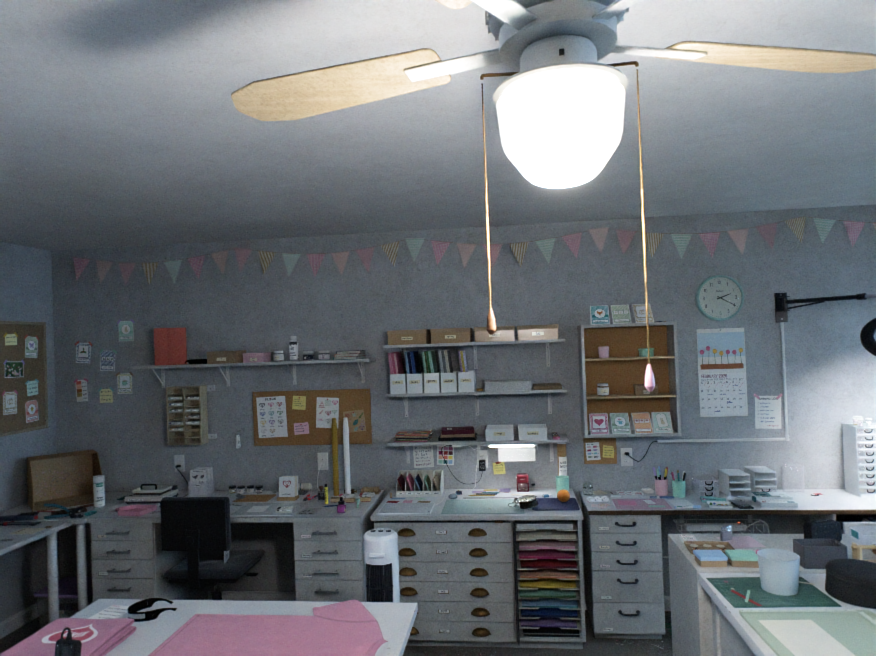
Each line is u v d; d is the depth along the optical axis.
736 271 3.857
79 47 1.492
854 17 1.481
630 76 1.773
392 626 2.023
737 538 2.426
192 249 4.265
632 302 3.927
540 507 3.514
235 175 2.641
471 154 2.463
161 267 4.289
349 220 3.685
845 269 3.785
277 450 4.182
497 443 3.775
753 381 3.840
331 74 1.143
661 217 3.912
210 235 4.008
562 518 3.355
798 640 1.595
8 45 1.470
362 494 3.899
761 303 3.839
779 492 3.564
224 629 2.035
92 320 4.343
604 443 3.929
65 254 4.372
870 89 1.935
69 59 1.551
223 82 1.716
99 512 3.768
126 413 4.308
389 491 4.092
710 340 3.865
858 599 1.798
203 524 3.478
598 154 0.972
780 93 1.942
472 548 3.451
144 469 4.289
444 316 4.062
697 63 1.703
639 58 1.660
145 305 4.300
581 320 3.962
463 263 4.026
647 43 1.576
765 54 1.091
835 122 2.235
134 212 3.271
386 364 4.103
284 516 3.531
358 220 3.694
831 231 3.797
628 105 1.997
